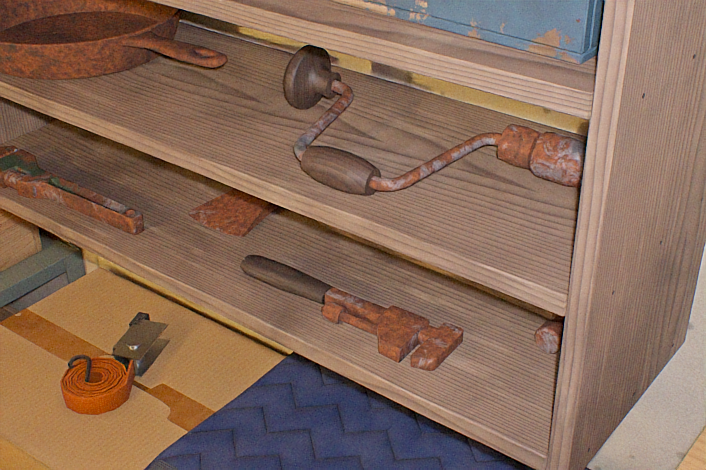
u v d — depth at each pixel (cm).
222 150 94.2
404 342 91.8
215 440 110.1
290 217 115.2
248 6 80.8
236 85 107.8
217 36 121.0
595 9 67.8
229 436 110.6
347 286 102.9
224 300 100.9
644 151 70.7
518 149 87.4
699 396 101.1
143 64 113.3
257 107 102.7
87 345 142.2
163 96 105.4
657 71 67.6
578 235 69.9
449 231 81.1
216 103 103.7
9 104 132.0
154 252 108.9
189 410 130.2
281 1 81.7
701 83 76.5
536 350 93.5
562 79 66.9
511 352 93.2
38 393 133.5
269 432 111.2
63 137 134.1
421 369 91.2
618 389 84.9
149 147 97.2
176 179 123.5
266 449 108.8
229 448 108.9
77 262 164.7
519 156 87.6
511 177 89.0
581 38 68.0
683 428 104.0
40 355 140.5
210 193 120.3
